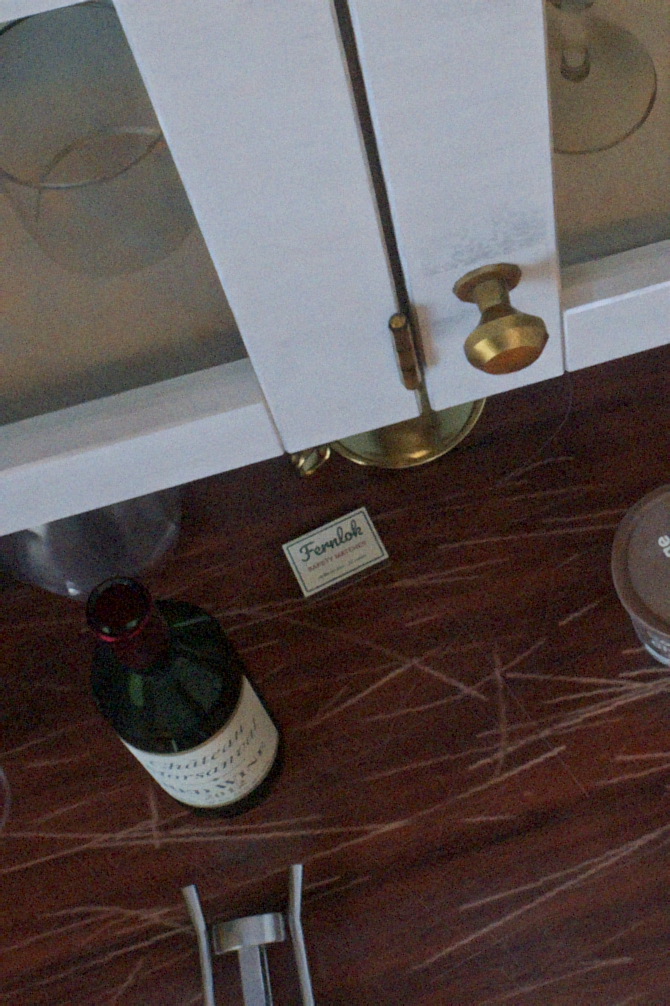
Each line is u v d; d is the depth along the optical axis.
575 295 0.770
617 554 1.170
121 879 1.198
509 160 0.654
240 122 0.588
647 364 1.349
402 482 1.312
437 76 0.599
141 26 0.535
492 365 0.706
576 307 0.768
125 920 1.188
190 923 1.187
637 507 1.183
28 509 0.771
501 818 1.214
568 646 1.262
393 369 0.762
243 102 0.579
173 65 0.554
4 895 1.194
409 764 1.229
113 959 1.178
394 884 1.196
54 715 1.243
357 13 0.559
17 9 0.519
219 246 0.645
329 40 0.566
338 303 0.703
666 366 1.348
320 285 0.688
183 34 0.543
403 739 1.236
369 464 1.300
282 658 1.259
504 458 1.319
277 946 1.181
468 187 0.661
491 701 1.246
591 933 1.183
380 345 0.741
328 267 0.678
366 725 1.240
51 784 1.224
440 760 1.230
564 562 1.287
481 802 1.218
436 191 0.657
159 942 1.182
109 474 0.766
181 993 1.169
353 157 0.623
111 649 0.986
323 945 1.181
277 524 1.299
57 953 1.179
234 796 1.172
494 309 0.710
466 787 1.222
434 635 1.265
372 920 1.187
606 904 1.191
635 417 1.332
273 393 0.748
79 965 1.176
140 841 1.208
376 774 1.226
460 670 1.255
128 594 0.967
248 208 0.630
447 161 0.642
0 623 1.270
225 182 0.613
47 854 1.205
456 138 0.632
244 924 1.145
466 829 1.211
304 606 1.274
